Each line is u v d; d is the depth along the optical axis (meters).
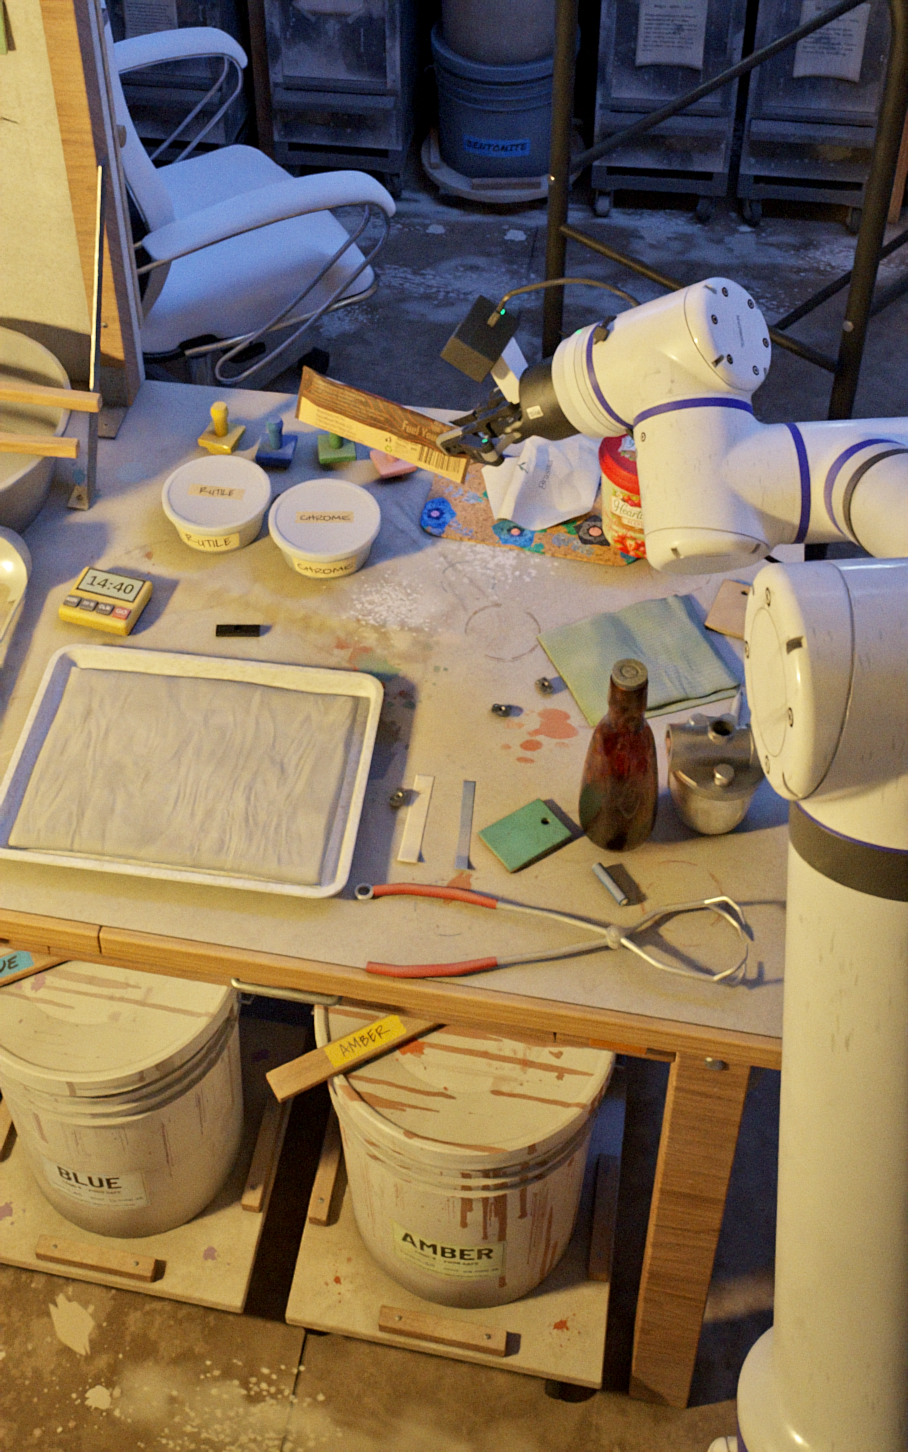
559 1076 1.766
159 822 1.629
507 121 3.672
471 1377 1.995
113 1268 2.001
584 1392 1.976
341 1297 1.979
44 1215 2.071
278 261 2.823
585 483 1.945
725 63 3.501
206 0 3.647
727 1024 1.455
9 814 1.656
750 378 1.469
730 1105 1.570
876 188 2.020
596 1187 2.041
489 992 1.490
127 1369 2.024
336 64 3.710
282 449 2.017
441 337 3.485
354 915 1.556
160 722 1.722
